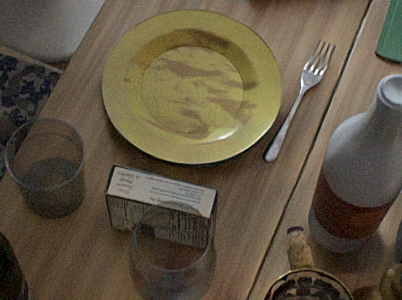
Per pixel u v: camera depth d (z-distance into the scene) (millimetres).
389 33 1120
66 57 1956
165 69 1074
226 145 1020
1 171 1331
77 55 1097
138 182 928
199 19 1093
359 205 872
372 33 1126
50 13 1978
